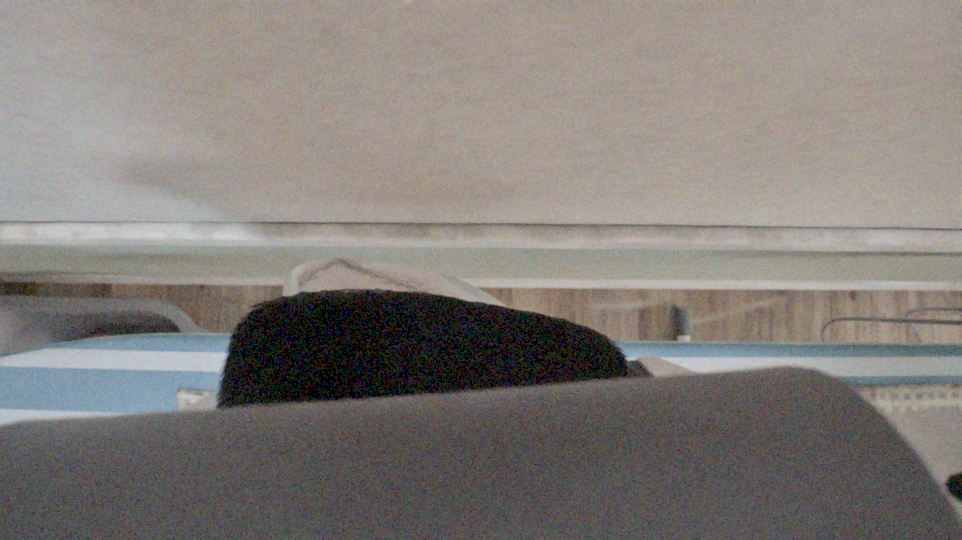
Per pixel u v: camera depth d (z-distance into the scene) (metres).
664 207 0.184
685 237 0.229
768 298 1.187
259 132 0.100
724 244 0.232
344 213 0.205
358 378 0.113
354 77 0.075
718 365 0.323
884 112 0.085
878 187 0.144
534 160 0.121
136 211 0.202
